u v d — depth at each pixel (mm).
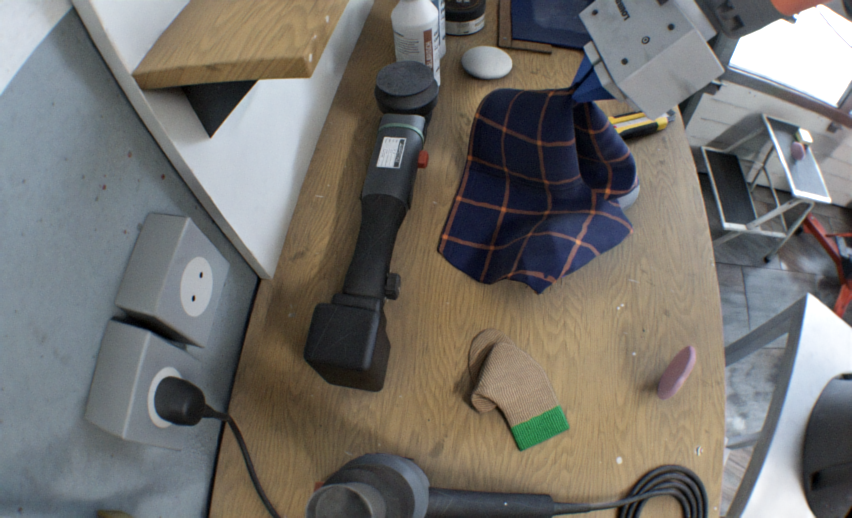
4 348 174
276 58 229
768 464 376
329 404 462
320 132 644
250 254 477
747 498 365
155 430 275
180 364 314
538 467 417
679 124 628
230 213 418
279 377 478
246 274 524
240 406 463
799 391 413
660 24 291
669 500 379
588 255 452
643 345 470
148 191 324
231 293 490
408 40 574
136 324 319
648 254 524
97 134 252
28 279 199
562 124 423
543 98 438
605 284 509
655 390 443
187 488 383
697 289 496
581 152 506
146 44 250
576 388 454
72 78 213
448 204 573
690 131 1454
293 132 547
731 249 1487
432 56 608
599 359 467
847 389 352
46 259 215
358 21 741
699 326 473
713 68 291
